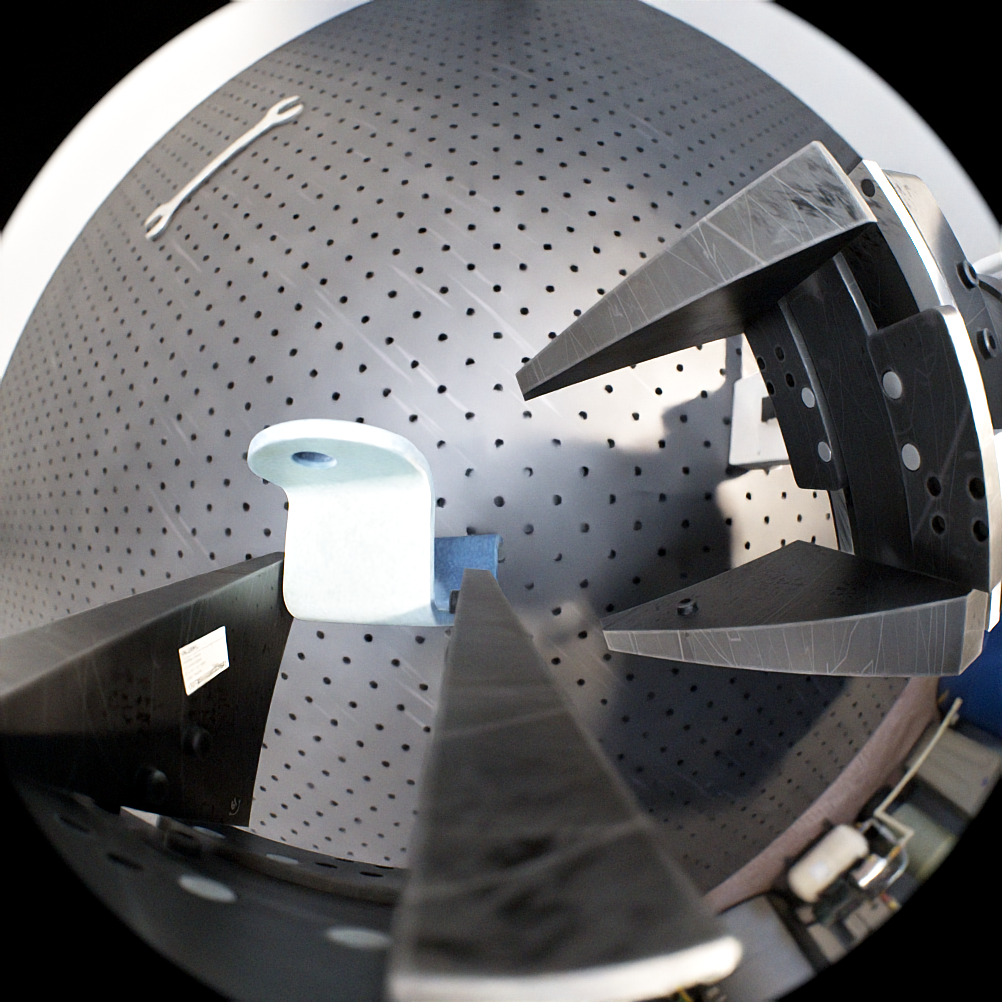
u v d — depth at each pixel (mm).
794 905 1189
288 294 248
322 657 257
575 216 252
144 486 249
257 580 80
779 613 76
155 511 250
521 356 254
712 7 190
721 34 230
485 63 243
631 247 253
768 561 107
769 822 274
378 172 246
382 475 88
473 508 256
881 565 68
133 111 162
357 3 225
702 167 252
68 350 239
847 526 94
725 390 258
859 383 66
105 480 247
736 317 89
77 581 249
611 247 253
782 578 92
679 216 253
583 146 249
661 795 268
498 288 257
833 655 63
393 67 240
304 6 185
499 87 245
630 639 104
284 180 243
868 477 72
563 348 96
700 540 261
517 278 252
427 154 246
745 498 261
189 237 242
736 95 249
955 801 656
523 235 251
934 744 1042
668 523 260
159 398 247
